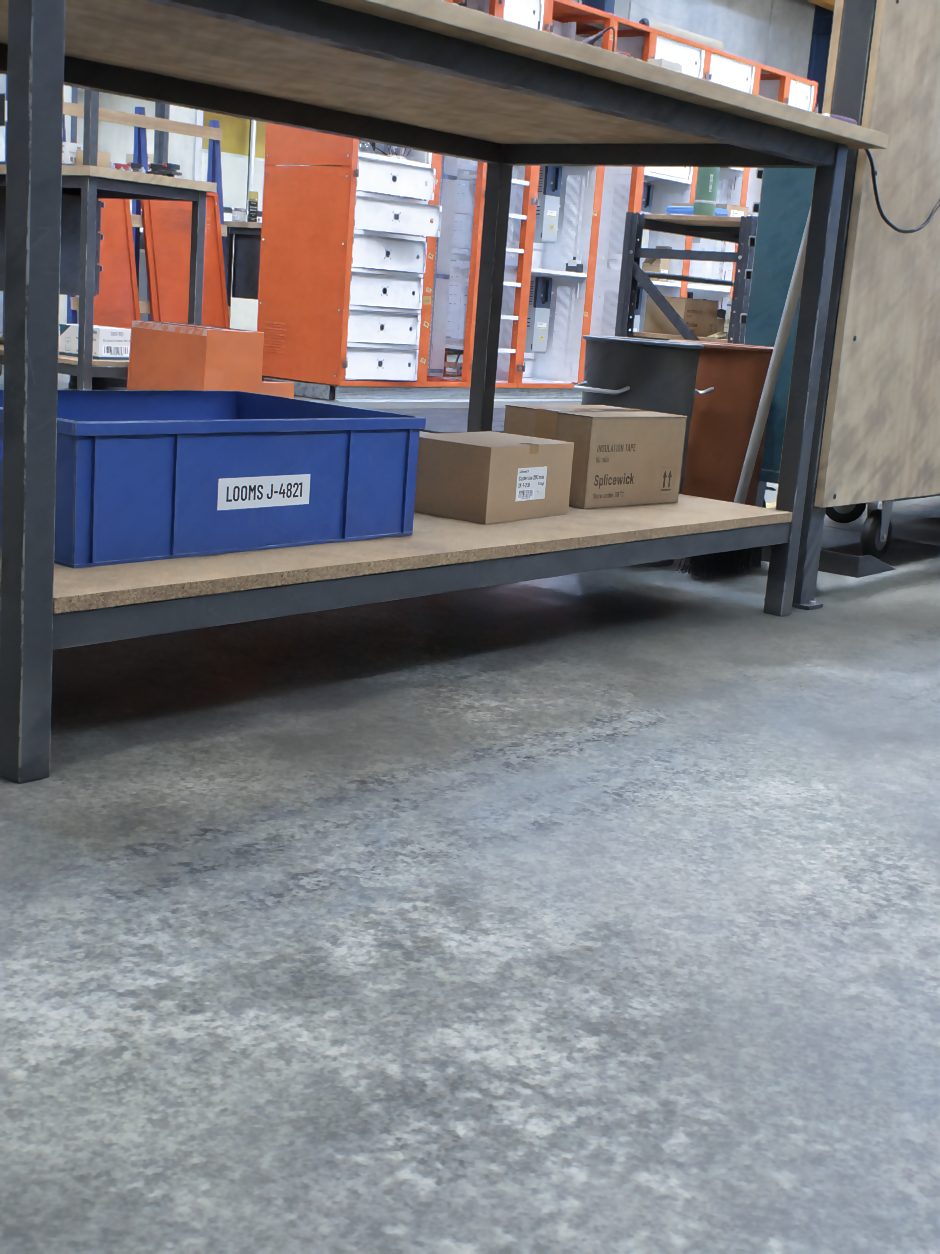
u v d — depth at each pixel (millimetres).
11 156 1518
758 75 9778
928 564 3696
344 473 2102
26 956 1230
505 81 2017
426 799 1689
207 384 5492
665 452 2803
